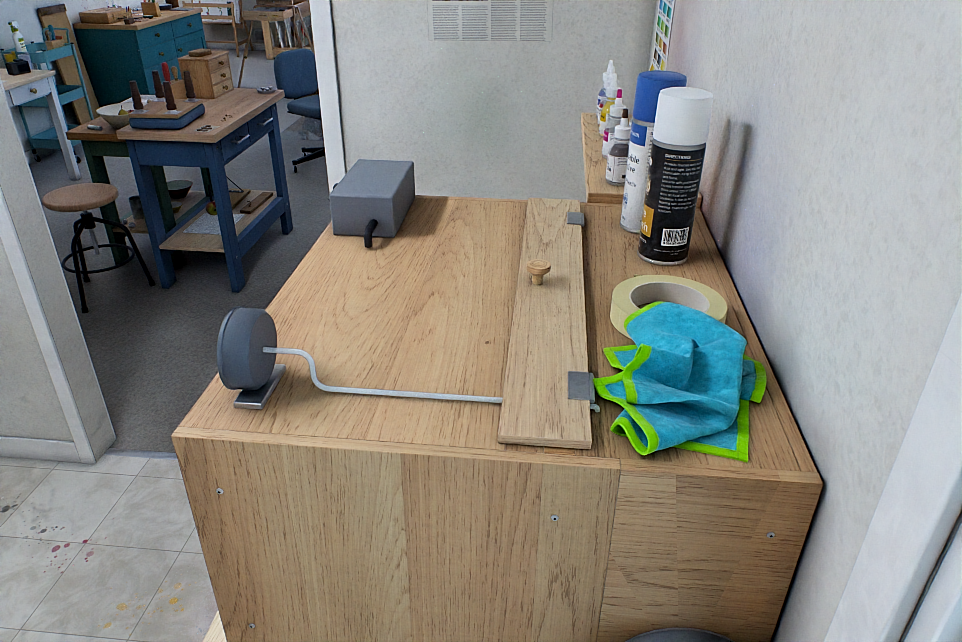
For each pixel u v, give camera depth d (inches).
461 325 27.97
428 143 71.63
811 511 21.00
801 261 23.66
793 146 25.10
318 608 25.49
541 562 23.19
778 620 23.84
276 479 22.47
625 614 24.05
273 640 26.69
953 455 13.65
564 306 28.58
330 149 72.45
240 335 22.15
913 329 16.29
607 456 21.36
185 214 155.36
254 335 22.57
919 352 15.98
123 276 148.38
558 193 72.93
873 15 19.32
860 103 19.82
